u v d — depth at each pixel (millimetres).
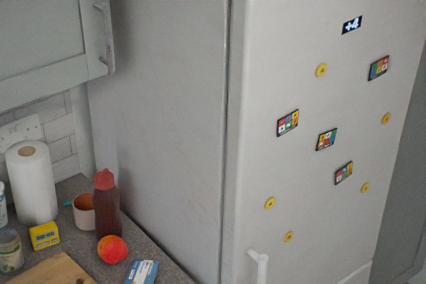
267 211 1615
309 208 1740
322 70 1466
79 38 1482
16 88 1434
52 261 1810
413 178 2369
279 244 1731
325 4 1367
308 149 1597
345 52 1497
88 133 2086
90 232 1920
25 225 1940
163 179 1766
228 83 1390
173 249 1881
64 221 1954
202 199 1641
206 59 1398
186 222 1756
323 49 1439
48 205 1909
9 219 1959
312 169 1654
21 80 1432
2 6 1334
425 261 2860
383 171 1907
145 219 1955
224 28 1311
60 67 1478
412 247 2680
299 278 1897
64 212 1984
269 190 1575
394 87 1713
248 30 1261
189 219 1736
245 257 1653
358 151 1758
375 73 1609
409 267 2764
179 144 1627
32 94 1466
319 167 1671
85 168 2150
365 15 1476
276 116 1448
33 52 1427
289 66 1391
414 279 2954
